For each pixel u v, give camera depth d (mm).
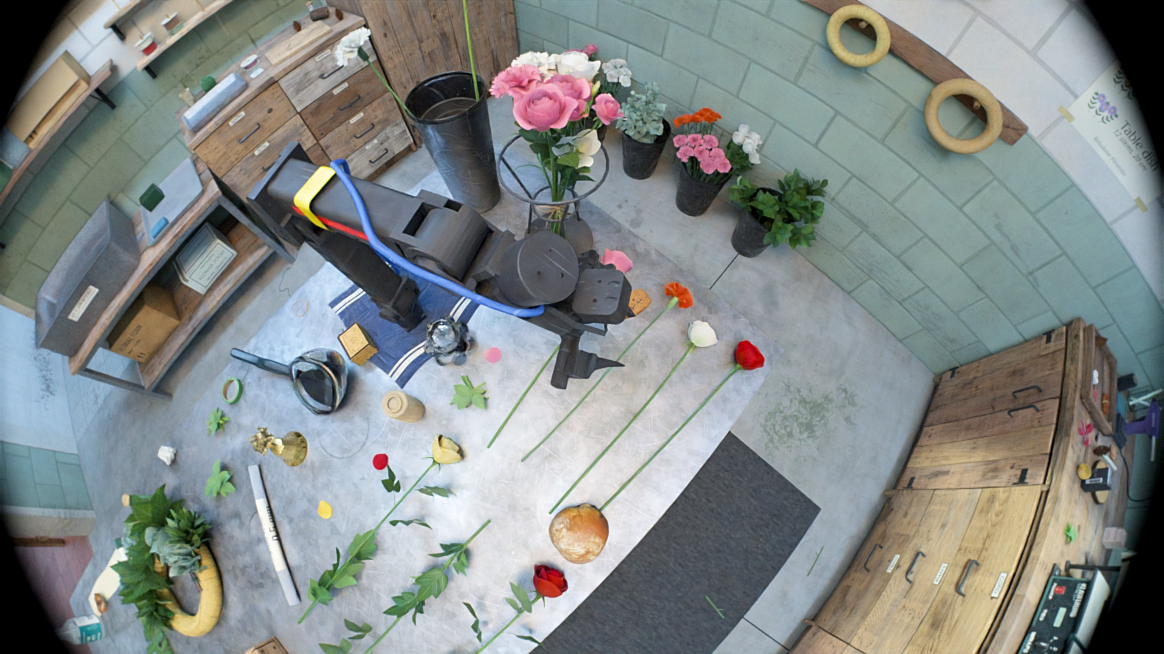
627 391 710
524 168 898
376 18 1311
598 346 741
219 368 1629
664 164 2054
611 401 704
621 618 1279
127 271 1068
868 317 1730
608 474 658
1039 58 495
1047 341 903
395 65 1572
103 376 1113
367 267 540
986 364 1221
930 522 1015
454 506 635
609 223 840
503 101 2257
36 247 813
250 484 630
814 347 1675
